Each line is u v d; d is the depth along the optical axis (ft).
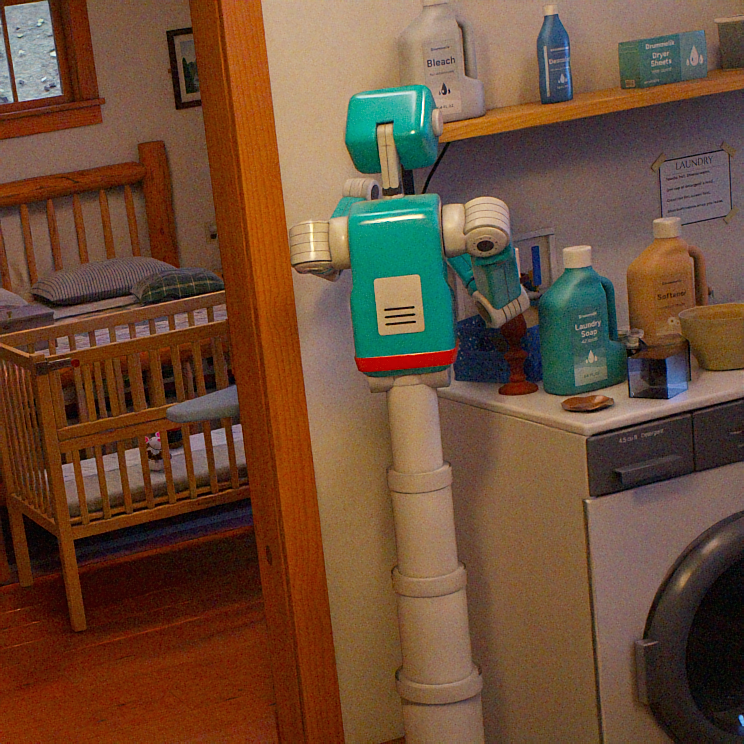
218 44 10.831
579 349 10.063
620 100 10.864
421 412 9.531
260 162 11.014
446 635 9.822
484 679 11.168
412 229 9.171
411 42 10.658
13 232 25.805
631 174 12.042
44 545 19.942
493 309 9.781
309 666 11.925
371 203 9.387
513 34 11.503
